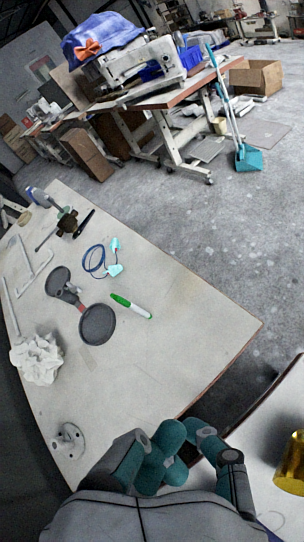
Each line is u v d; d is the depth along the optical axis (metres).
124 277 0.501
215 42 3.707
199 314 0.381
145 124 1.948
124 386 0.373
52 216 0.829
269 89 1.845
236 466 0.085
